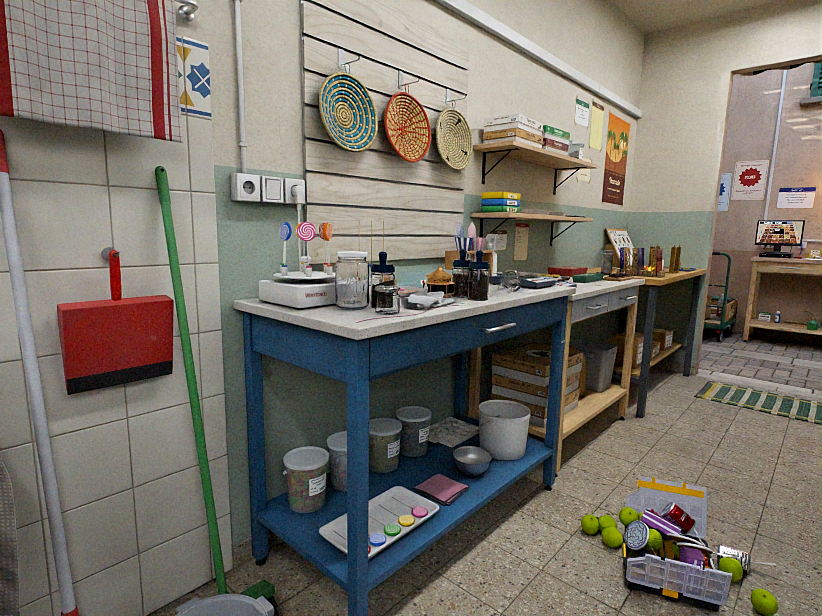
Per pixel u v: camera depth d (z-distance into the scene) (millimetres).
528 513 1898
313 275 1375
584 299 2161
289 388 1648
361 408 1138
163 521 1371
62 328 1086
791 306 5064
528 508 1932
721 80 3468
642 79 3820
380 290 1227
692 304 3675
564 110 2915
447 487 1693
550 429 2021
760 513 1924
